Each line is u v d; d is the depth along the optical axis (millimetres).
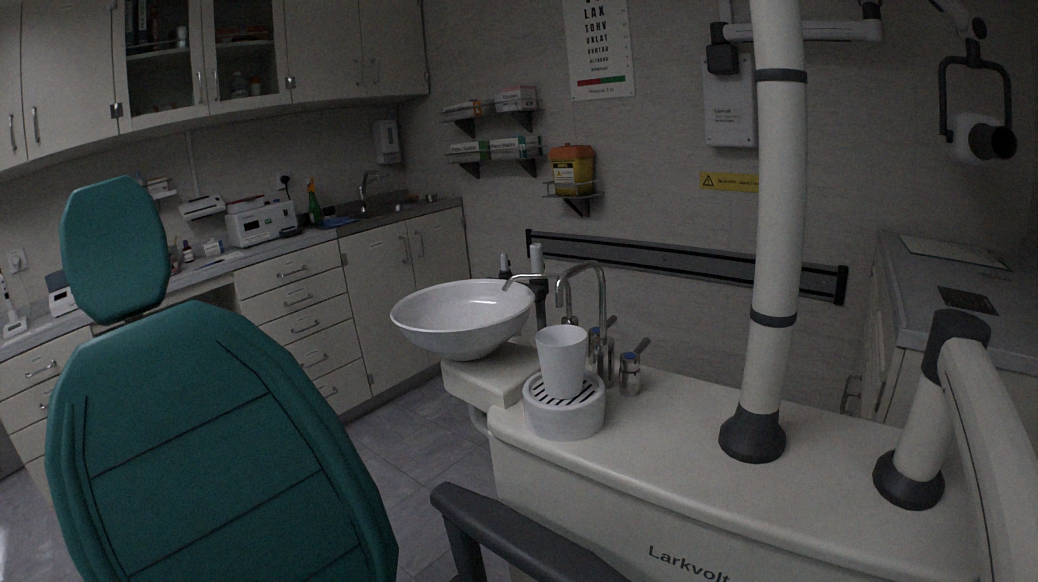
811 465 454
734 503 429
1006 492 140
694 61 1316
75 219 459
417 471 1688
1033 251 677
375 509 684
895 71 901
